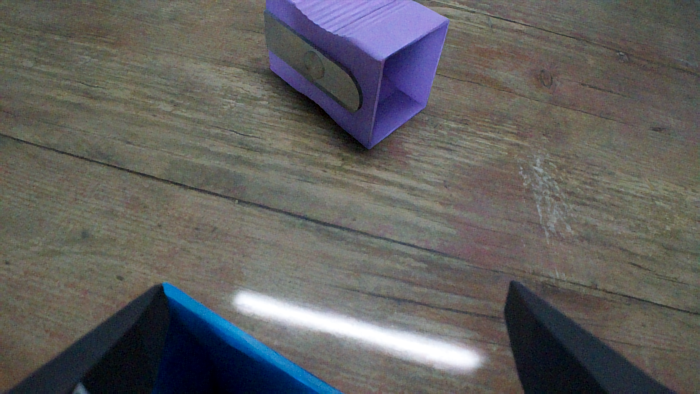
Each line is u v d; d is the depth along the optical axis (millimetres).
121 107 343
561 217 321
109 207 291
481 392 245
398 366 250
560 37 458
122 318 89
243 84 370
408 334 261
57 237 274
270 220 297
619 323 277
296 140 340
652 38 481
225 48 394
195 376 178
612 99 407
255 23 419
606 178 348
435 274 286
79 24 398
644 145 376
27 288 253
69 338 240
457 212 315
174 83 363
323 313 264
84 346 79
